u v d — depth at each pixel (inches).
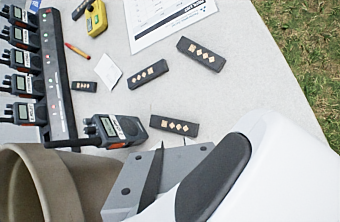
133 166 6.05
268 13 37.83
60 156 10.44
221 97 12.46
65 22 22.65
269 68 11.12
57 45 21.23
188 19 14.02
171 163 5.90
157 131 14.68
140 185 4.90
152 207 2.57
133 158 6.67
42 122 18.25
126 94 16.49
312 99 33.16
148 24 15.87
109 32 18.26
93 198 9.94
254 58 11.58
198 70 13.38
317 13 33.38
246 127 2.19
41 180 7.82
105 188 11.27
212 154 2.41
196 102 13.29
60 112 18.88
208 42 13.15
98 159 13.42
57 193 8.01
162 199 2.59
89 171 11.06
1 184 11.94
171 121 13.52
